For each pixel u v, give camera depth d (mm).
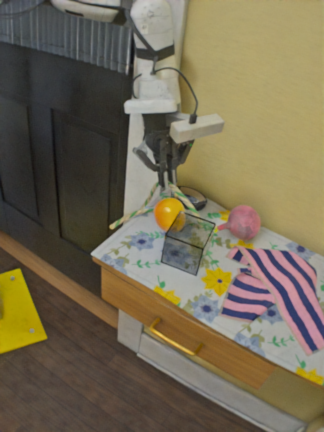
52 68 1122
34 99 1248
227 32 668
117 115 1077
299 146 710
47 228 1644
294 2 563
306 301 686
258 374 668
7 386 1339
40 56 1123
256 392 1232
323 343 633
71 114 1183
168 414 1329
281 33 610
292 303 684
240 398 1278
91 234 1478
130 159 968
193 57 739
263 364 644
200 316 672
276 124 715
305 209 775
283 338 644
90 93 1090
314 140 685
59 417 1275
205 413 1340
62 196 1469
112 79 1016
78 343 1531
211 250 797
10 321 1554
